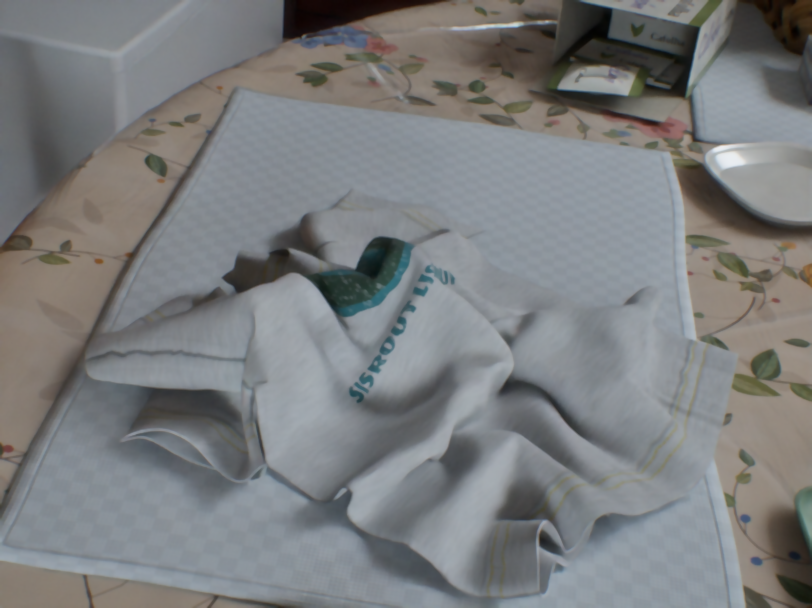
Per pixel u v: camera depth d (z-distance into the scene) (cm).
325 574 46.0
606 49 91.3
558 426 52.5
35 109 100.4
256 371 50.2
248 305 51.1
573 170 76.3
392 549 47.5
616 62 89.3
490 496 48.6
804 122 85.9
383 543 47.7
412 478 49.7
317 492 49.6
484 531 48.2
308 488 49.8
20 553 45.4
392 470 48.2
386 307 55.0
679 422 55.1
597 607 45.9
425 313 54.3
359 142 76.9
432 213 69.0
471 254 64.1
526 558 45.2
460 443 51.1
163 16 102.6
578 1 91.4
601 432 53.5
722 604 46.5
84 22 99.8
